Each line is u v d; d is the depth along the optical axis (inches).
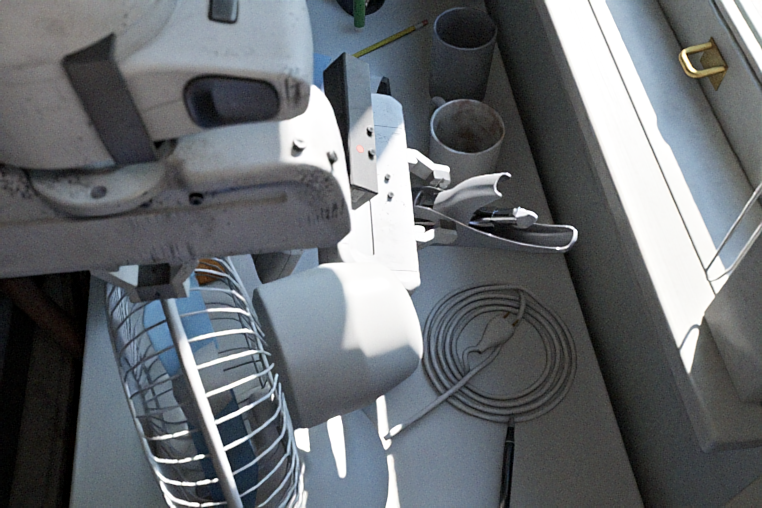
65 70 9.30
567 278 34.50
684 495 27.24
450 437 30.31
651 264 24.26
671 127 27.51
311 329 19.71
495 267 34.76
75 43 9.10
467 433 30.41
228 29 10.48
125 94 9.53
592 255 33.73
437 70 38.46
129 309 33.26
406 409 30.93
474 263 34.86
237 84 10.27
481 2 44.93
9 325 51.86
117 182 12.25
